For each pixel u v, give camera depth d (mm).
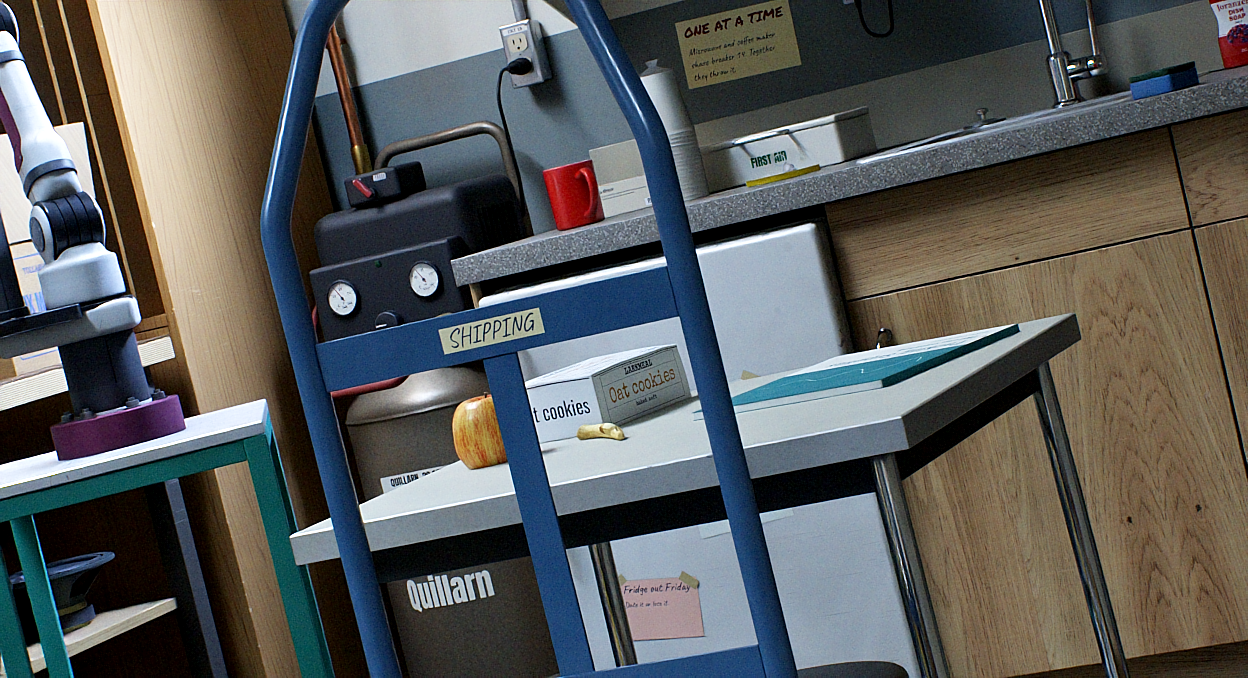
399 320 4771
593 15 2321
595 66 5009
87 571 4500
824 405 2746
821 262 4276
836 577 4340
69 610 4514
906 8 4792
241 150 4953
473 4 5075
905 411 2537
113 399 3884
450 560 2743
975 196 4214
